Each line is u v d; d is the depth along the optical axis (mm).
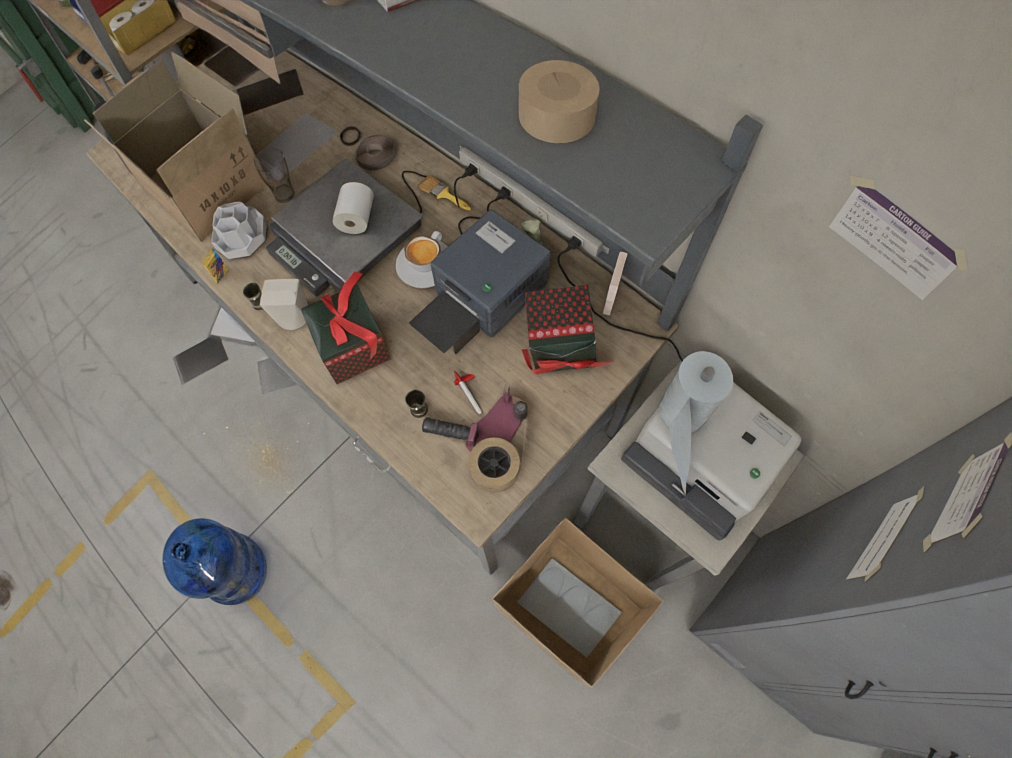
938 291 1012
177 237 1814
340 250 1713
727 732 2074
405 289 1730
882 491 1398
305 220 1754
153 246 2887
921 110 806
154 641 2197
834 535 1509
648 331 1676
